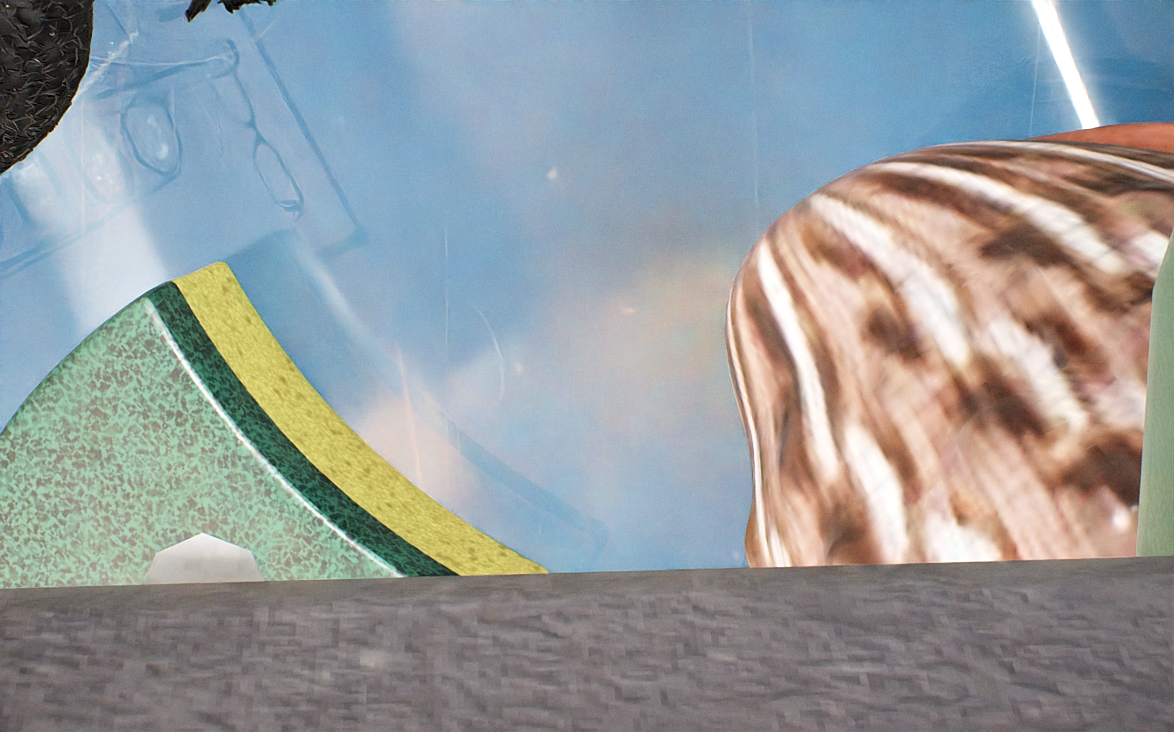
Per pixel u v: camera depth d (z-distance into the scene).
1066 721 0.054
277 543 0.567
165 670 0.056
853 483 0.468
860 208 0.485
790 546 0.481
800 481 0.477
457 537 0.577
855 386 0.474
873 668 0.056
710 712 0.055
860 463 0.468
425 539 0.572
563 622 0.057
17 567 0.588
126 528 0.578
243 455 0.566
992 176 0.483
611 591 0.058
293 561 0.567
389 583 0.059
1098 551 0.435
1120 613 0.057
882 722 0.054
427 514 0.579
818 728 0.054
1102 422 0.445
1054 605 0.058
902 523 0.458
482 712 0.055
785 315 0.489
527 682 0.055
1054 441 0.446
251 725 0.054
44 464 0.581
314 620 0.057
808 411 0.481
